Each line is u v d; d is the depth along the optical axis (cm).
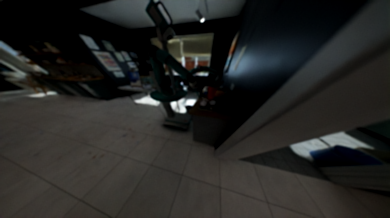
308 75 18.4
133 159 96.9
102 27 202.1
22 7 144.8
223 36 216.3
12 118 171.0
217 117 59.2
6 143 115.9
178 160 96.0
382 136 124.2
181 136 129.1
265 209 63.3
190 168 88.6
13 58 281.9
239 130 46.8
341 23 16.2
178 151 106.2
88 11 171.5
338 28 16.4
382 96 15.2
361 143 118.8
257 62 47.3
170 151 106.2
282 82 26.9
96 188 73.7
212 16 186.3
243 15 130.8
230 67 140.7
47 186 74.8
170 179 79.8
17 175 82.2
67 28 157.8
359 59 12.7
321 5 20.5
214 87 74.7
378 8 11.6
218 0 141.3
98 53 205.3
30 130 139.5
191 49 264.2
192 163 93.1
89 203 65.6
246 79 57.8
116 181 78.3
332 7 18.2
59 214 60.7
